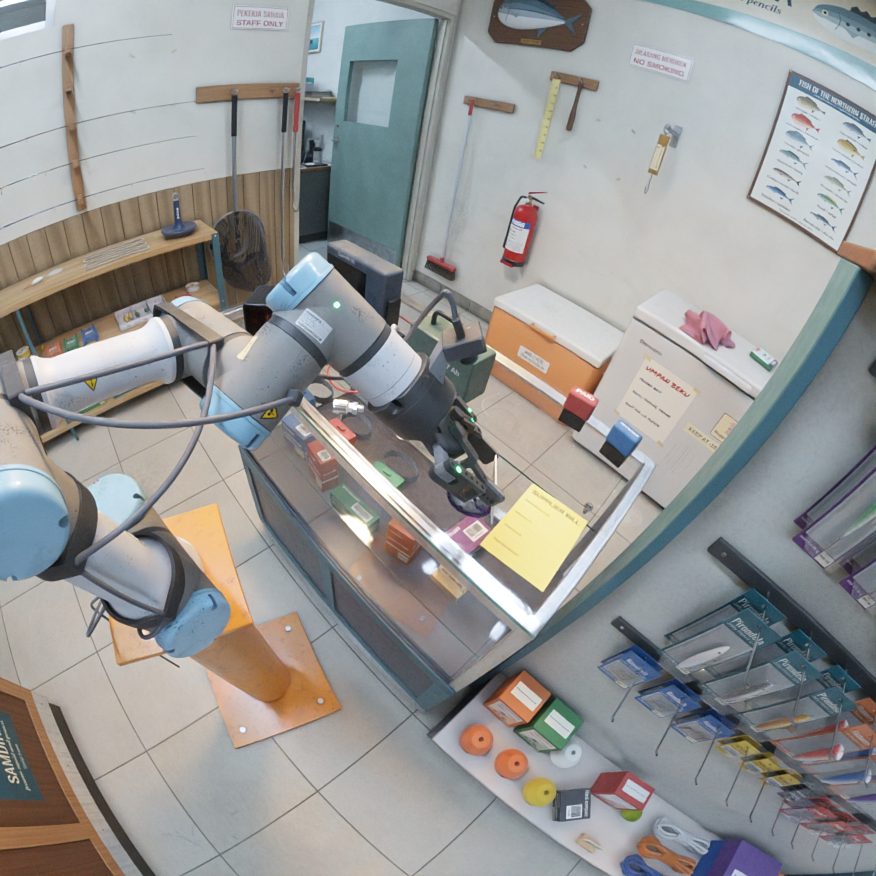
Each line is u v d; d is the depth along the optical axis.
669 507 0.506
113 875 0.364
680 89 1.277
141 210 1.457
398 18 2.033
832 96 0.744
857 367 0.234
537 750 0.833
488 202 2.420
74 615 1.032
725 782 0.520
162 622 0.283
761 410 0.326
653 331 1.521
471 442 0.464
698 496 0.394
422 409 0.355
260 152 1.710
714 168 1.384
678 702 0.513
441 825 0.826
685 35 1.079
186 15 0.947
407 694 1.083
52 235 1.179
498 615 0.476
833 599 0.303
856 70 0.576
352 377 0.343
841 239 1.056
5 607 0.928
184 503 1.487
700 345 1.389
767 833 0.436
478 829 0.822
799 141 0.993
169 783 0.752
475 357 0.355
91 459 1.523
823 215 1.078
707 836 0.589
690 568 0.464
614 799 0.673
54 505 0.161
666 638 0.538
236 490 1.584
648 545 0.472
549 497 0.596
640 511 1.830
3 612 0.911
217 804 0.751
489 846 0.779
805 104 0.870
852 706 0.237
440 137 2.404
